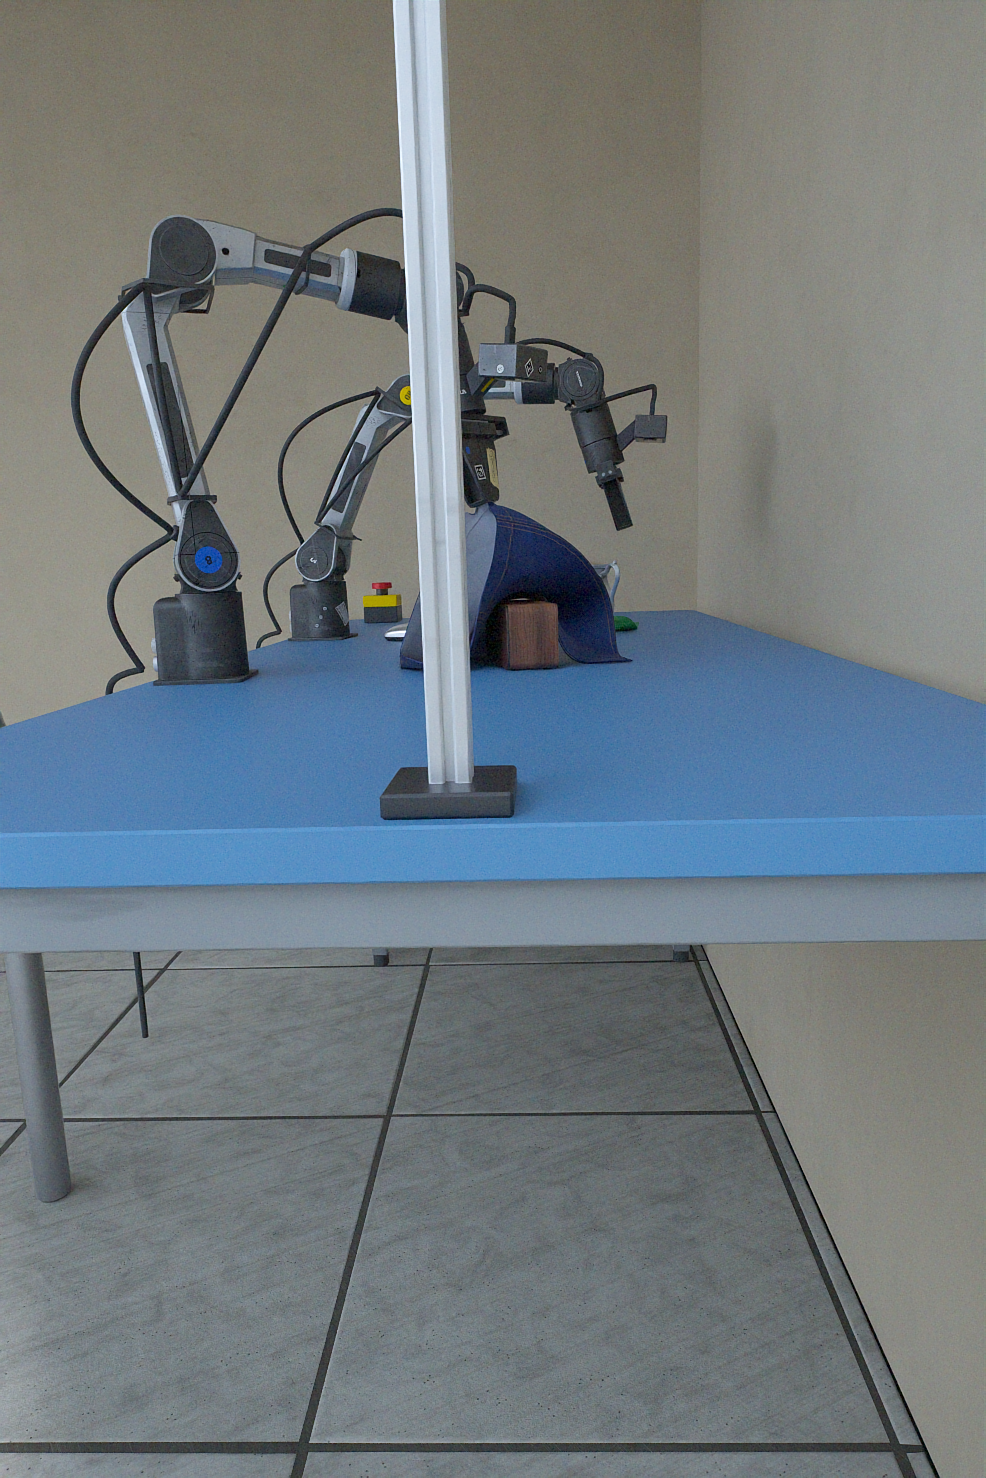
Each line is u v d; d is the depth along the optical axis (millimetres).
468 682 444
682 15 1975
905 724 630
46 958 2298
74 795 501
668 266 2065
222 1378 1088
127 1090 1697
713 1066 1719
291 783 513
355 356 2118
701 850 418
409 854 424
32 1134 1376
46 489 2192
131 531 2204
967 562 831
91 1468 983
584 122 2017
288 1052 1814
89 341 844
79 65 2025
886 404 1010
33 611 2245
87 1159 1504
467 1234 1307
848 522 1139
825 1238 1278
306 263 964
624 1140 1508
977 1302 847
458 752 445
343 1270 1250
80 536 2209
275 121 2034
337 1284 1225
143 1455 996
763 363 1528
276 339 2116
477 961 2200
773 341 1463
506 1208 1357
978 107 791
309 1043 1846
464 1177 1428
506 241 2065
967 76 809
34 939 449
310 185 2056
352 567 2204
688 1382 1063
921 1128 964
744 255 1641
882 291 1013
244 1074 1739
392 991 2061
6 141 2057
